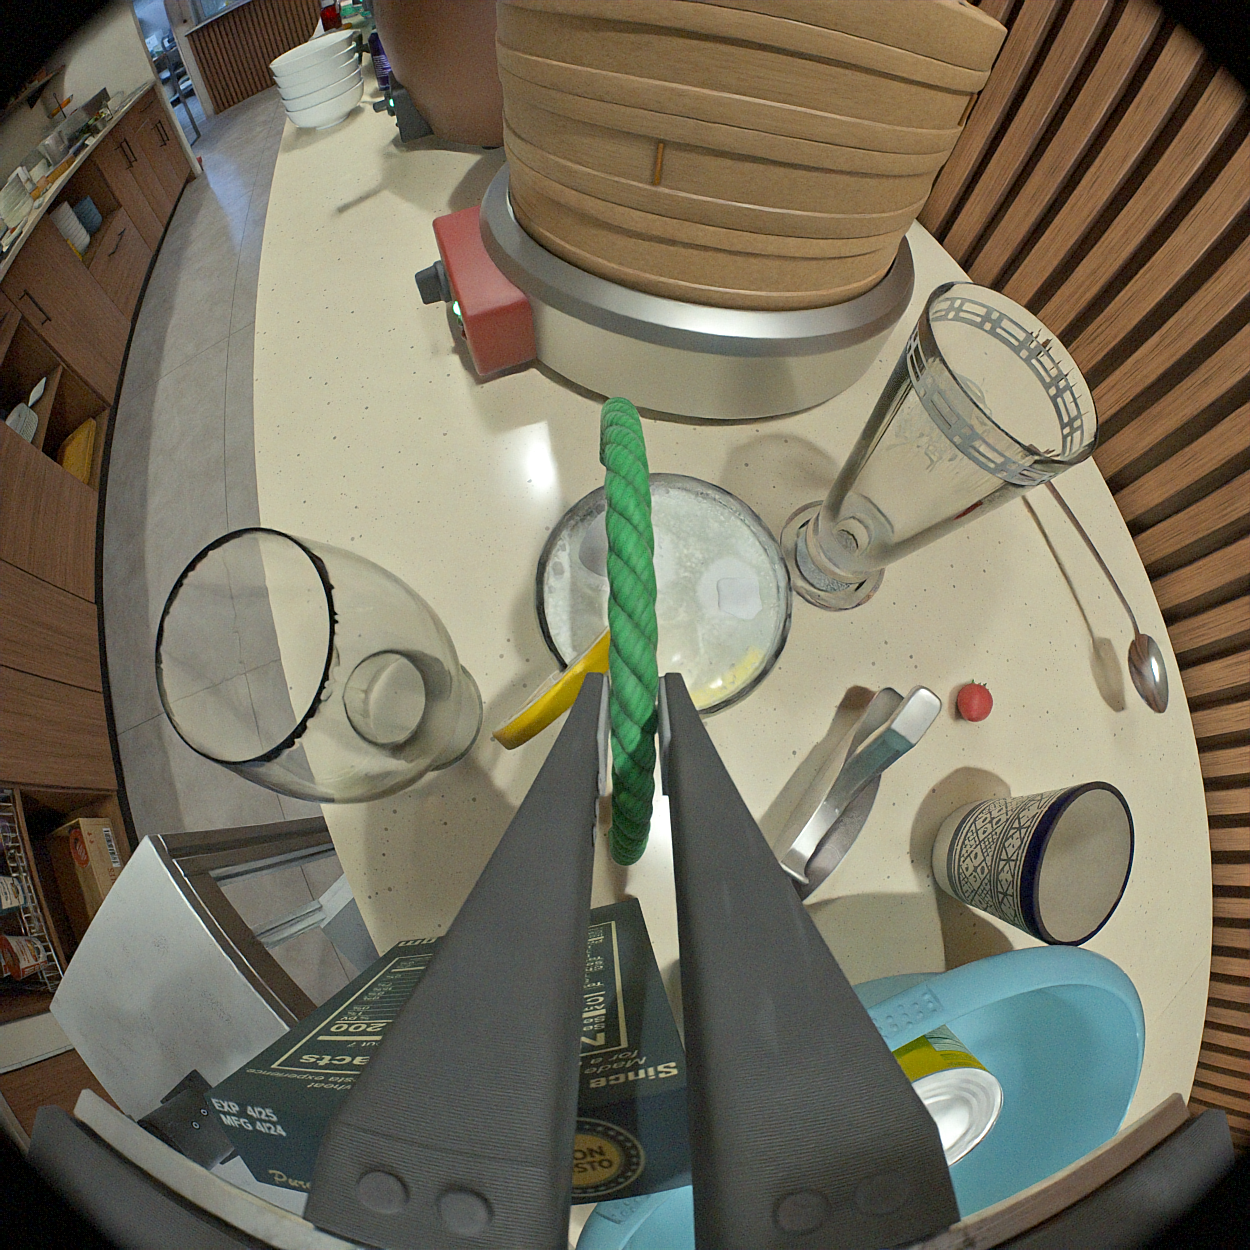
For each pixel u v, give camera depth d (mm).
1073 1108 154
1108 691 316
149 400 1318
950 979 154
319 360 345
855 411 354
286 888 1025
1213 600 283
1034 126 230
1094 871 202
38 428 840
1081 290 298
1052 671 317
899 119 140
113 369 1200
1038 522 345
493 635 304
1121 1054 140
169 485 1244
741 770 294
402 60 284
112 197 978
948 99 129
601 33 122
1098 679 318
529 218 257
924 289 398
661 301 257
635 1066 103
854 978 266
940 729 304
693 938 55
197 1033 248
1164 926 269
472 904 58
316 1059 112
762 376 285
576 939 56
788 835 260
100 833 849
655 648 109
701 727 96
